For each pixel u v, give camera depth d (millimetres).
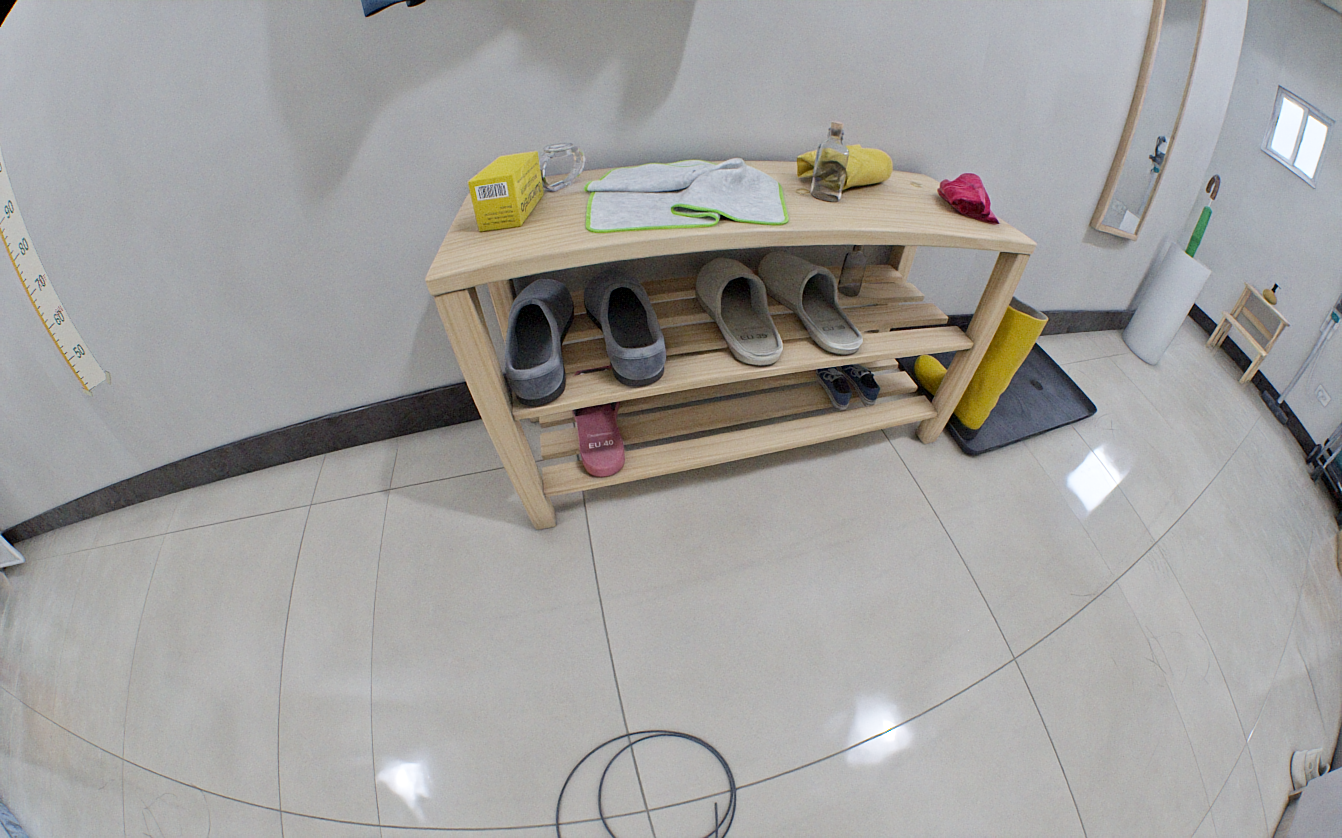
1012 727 463
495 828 393
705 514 727
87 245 226
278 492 712
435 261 372
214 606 517
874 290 731
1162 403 981
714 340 611
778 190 494
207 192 342
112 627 387
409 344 693
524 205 419
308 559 621
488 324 719
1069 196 762
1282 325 856
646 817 423
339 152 418
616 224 404
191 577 541
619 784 451
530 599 619
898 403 783
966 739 465
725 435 722
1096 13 371
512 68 427
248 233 427
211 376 552
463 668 538
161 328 429
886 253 815
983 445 830
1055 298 1049
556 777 451
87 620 357
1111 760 381
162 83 173
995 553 666
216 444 657
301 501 703
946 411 762
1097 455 820
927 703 509
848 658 564
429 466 777
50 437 334
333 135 395
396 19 315
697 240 401
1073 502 731
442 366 750
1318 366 690
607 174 534
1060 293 1037
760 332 600
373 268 569
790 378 819
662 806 434
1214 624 478
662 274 744
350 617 564
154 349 443
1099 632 538
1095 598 584
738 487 763
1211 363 1254
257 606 541
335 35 292
